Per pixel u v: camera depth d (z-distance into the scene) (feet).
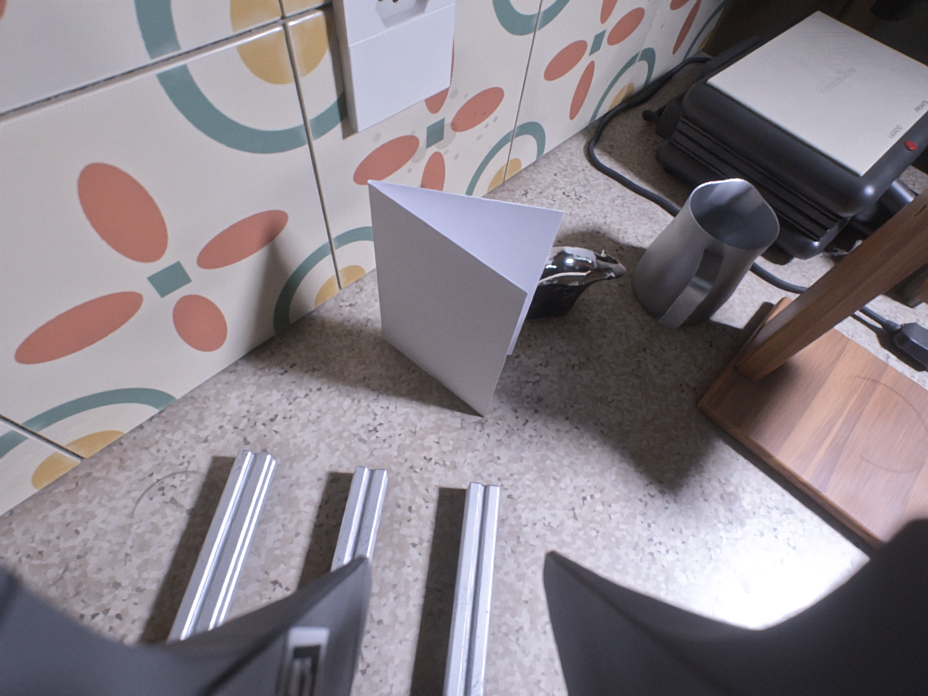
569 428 1.172
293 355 1.184
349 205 1.081
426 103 1.049
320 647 0.289
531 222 0.850
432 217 0.864
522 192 1.558
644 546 1.055
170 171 0.734
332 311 1.258
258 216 0.912
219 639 0.218
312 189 0.967
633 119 1.816
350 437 1.100
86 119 0.615
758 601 1.027
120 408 0.979
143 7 0.585
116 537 0.952
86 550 0.936
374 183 0.812
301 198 0.961
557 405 1.198
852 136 1.350
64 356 0.811
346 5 0.735
